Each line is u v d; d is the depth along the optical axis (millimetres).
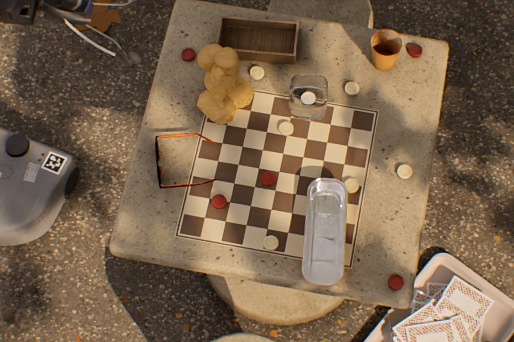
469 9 3746
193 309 3317
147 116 2756
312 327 3291
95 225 3432
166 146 2720
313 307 3258
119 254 2631
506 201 3452
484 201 3453
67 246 3404
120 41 3705
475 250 3386
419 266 3367
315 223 2631
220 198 2651
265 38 2839
